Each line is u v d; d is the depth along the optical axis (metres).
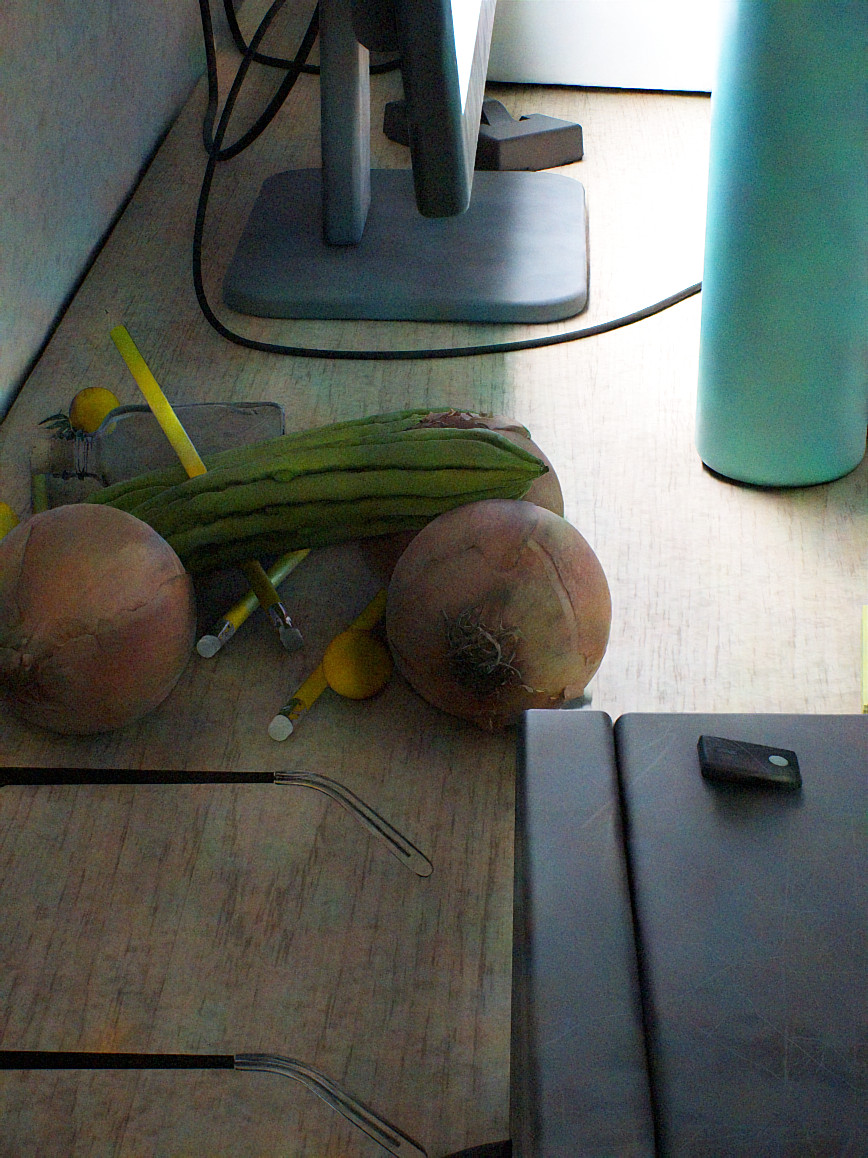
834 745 0.538
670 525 0.953
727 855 0.496
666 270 1.243
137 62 1.396
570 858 0.495
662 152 1.447
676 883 0.487
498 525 0.776
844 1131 0.416
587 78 1.563
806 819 0.509
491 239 1.250
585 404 1.071
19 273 1.099
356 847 0.736
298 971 0.676
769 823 0.508
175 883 0.717
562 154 1.417
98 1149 0.606
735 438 0.979
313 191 1.329
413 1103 0.623
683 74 1.551
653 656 0.851
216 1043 0.646
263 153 1.443
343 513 0.822
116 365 1.115
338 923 0.698
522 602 0.766
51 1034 0.649
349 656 0.808
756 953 0.464
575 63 1.561
